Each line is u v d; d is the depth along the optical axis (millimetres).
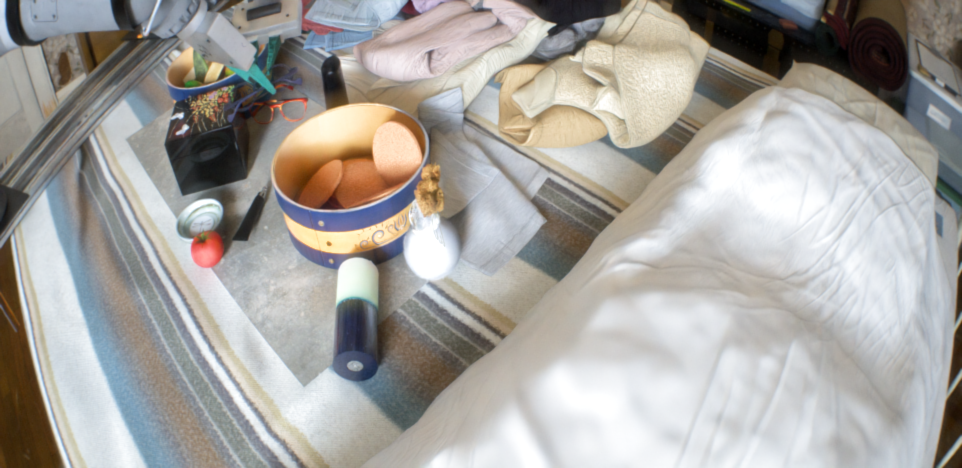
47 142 1136
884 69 1400
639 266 627
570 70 1057
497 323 766
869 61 1446
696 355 497
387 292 812
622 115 1000
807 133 759
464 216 899
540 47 1224
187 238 892
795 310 583
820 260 641
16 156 1114
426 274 789
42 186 1041
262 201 945
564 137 992
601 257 677
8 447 1232
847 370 491
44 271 873
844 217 657
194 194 992
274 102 1192
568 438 448
